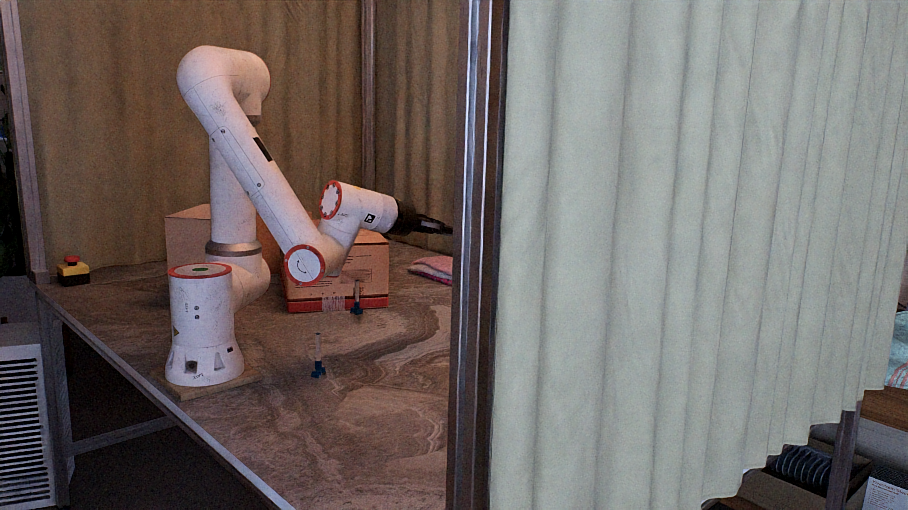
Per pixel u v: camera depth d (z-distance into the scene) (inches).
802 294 45.23
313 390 53.63
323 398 52.28
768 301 41.46
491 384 26.75
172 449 103.94
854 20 41.45
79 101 82.74
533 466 27.75
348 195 53.09
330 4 103.11
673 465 35.29
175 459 101.17
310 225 51.10
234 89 51.67
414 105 102.55
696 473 37.45
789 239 40.79
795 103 38.71
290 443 45.47
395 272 90.08
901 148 50.55
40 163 81.32
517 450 26.99
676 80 29.38
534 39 23.32
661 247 30.93
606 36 25.44
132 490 93.22
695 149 31.88
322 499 39.34
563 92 25.67
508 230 24.69
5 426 93.13
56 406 85.17
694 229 32.68
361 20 105.83
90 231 86.06
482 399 26.32
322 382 55.16
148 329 66.16
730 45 32.36
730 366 38.90
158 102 89.19
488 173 24.34
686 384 34.41
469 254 25.82
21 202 79.66
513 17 22.87
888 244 52.26
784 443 47.54
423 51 100.33
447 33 96.34
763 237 37.40
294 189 105.07
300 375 56.40
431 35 97.90
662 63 29.11
